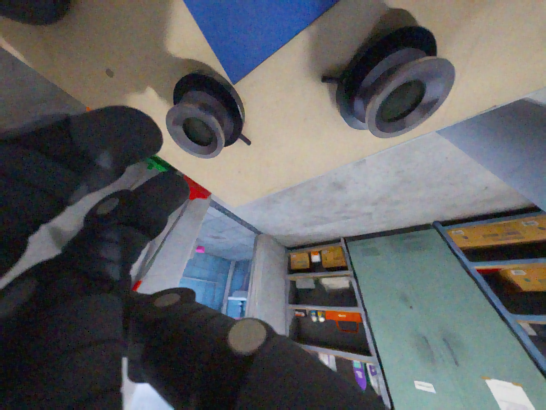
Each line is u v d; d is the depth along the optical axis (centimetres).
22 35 8.0
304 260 222.0
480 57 7.9
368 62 7.4
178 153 13.9
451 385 103.4
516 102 29.2
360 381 133.5
